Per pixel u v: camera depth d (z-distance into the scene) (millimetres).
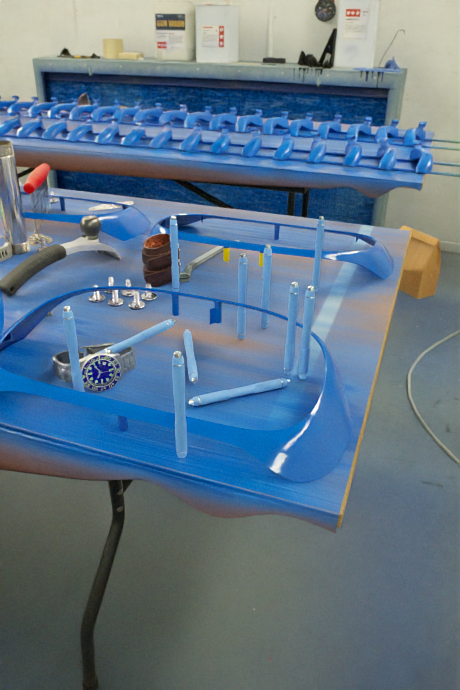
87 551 1382
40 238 1019
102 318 810
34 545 1394
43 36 3342
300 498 516
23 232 1000
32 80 3505
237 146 1827
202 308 840
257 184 1627
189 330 782
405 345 2249
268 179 1606
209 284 912
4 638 1183
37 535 1421
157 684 1107
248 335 772
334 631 1208
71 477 600
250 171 1613
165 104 3043
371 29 2606
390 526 1459
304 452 539
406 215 3132
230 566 1350
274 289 899
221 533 1435
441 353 2200
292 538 1424
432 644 1182
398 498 1543
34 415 617
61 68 3086
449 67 2720
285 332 780
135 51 3202
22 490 1553
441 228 3100
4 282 856
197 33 2866
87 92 3161
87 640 1030
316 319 814
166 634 1198
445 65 2722
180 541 1412
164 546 1398
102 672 1125
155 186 3299
